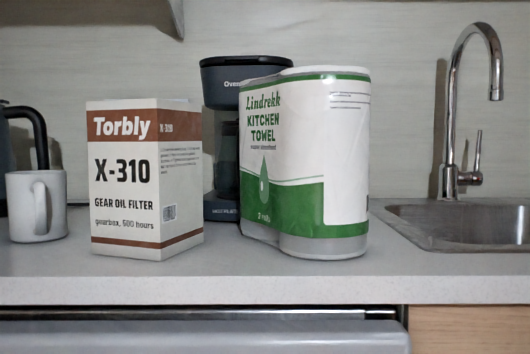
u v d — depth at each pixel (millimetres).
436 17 1028
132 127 520
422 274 470
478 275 466
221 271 484
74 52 1039
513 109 1045
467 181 971
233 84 742
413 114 1047
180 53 1038
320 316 535
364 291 466
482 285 465
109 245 547
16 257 545
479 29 819
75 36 1036
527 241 932
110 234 545
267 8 1028
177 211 552
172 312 536
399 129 1050
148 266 504
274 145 561
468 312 509
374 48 1035
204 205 766
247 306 544
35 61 1041
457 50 925
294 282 466
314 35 1033
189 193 578
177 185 550
